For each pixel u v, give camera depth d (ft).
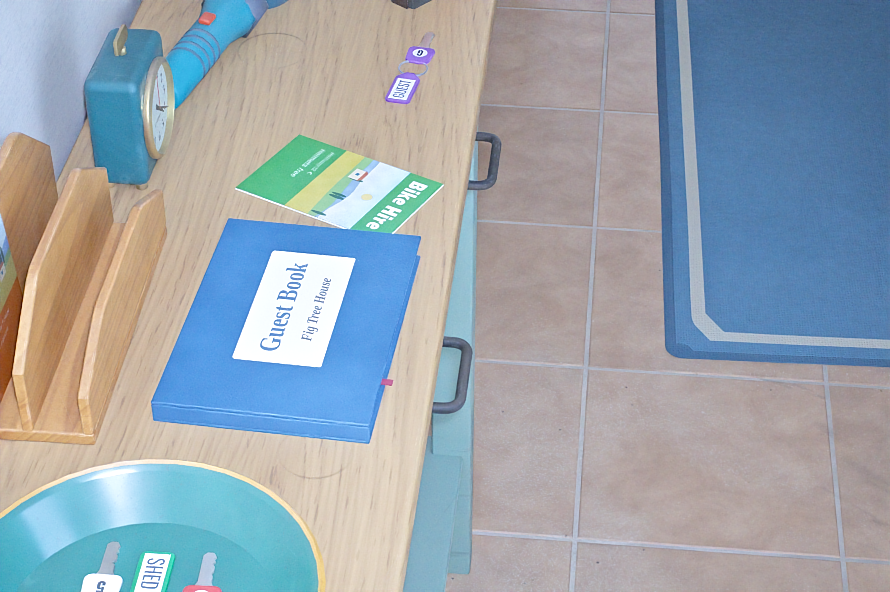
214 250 4.566
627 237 9.132
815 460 7.867
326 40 5.376
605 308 8.686
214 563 3.702
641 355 8.414
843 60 10.456
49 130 4.851
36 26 4.683
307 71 5.238
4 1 4.421
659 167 9.620
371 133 4.985
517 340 8.497
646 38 10.670
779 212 9.279
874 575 7.340
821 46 10.580
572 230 9.178
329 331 4.222
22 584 3.649
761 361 8.376
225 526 3.754
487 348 8.451
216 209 4.704
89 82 4.567
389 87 5.171
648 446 7.933
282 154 4.888
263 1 5.344
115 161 4.695
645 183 9.504
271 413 4.001
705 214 9.265
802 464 7.847
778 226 9.184
